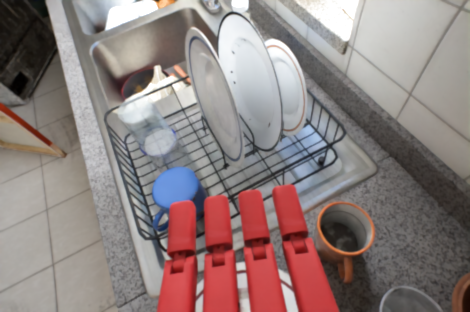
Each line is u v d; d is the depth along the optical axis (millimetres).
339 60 614
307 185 572
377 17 470
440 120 451
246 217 148
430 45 408
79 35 953
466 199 457
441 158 485
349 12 603
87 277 1434
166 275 132
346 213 469
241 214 151
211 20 905
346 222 497
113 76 1003
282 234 143
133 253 541
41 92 2241
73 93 806
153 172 634
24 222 1647
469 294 420
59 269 1475
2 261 1541
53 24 1014
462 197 462
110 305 1351
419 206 520
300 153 614
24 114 2130
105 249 553
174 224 150
